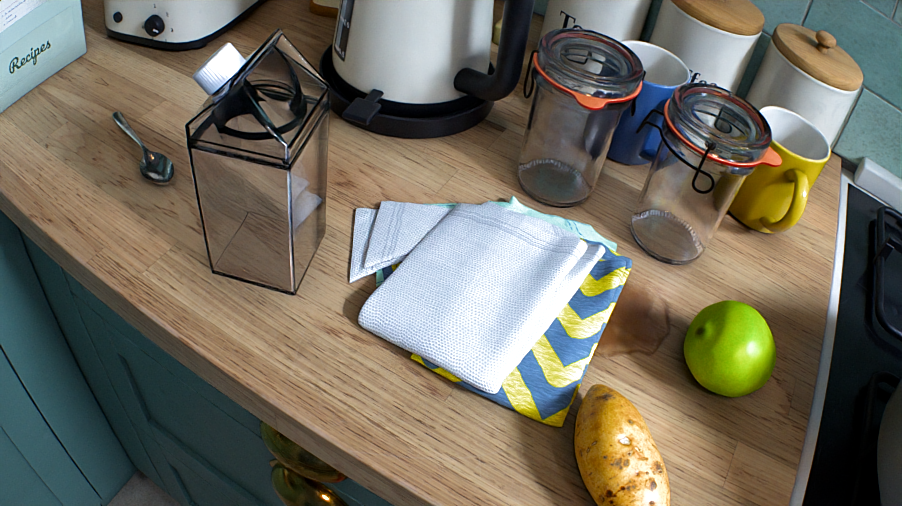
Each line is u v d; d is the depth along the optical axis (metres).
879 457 0.394
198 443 0.757
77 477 0.942
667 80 0.632
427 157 0.603
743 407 0.464
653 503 0.361
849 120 0.697
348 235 0.524
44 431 0.826
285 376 0.431
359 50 0.580
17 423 0.759
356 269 0.498
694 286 0.542
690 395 0.466
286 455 0.510
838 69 0.576
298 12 0.759
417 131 0.610
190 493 0.991
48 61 0.607
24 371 0.747
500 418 0.434
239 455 0.692
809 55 0.580
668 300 0.527
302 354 0.445
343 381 0.436
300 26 0.736
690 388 0.470
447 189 0.577
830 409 0.482
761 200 0.578
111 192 0.519
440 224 0.525
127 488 1.209
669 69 0.625
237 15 0.705
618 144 0.624
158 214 0.510
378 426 0.417
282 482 0.590
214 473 0.783
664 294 0.531
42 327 0.758
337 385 0.433
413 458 0.405
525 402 0.431
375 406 0.427
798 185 0.527
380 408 0.426
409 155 0.601
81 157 0.542
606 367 0.474
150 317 0.445
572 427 0.436
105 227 0.492
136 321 0.467
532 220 0.535
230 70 0.379
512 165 0.613
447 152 0.612
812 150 0.583
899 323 0.563
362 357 0.450
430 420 0.426
